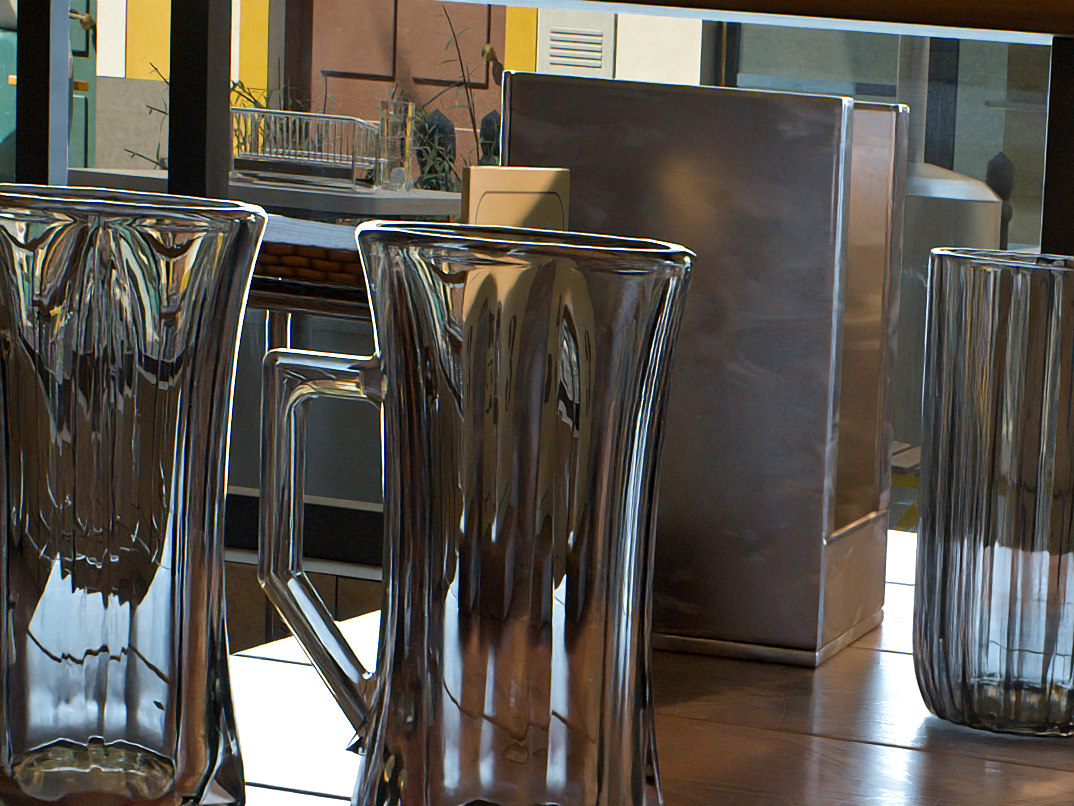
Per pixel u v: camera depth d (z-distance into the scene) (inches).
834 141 34.42
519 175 31.91
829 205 34.52
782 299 34.77
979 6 110.34
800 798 28.37
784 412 34.93
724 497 35.21
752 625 35.33
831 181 34.48
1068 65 112.05
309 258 97.36
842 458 38.68
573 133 35.06
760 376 34.94
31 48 124.01
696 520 35.32
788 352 34.84
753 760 29.88
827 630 35.66
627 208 35.03
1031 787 29.69
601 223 35.12
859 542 37.06
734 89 34.60
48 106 124.13
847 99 34.59
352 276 96.70
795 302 34.75
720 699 32.88
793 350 34.82
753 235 34.75
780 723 31.84
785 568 35.16
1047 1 109.62
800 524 35.06
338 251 96.86
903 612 39.90
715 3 113.14
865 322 38.40
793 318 34.77
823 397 34.81
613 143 34.97
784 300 34.77
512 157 35.25
